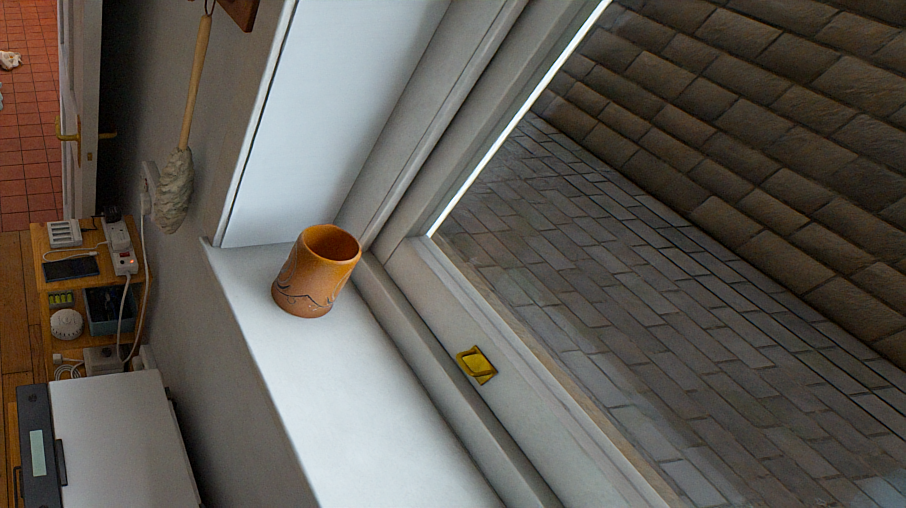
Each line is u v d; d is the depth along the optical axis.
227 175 0.796
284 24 0.602
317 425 0.674
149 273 1.326
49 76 3.742
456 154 0.647
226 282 0.845
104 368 1.705
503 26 0.551
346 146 0.759
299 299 0.772
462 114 0.632
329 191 0.828
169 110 1.104
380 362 0.743
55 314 1.566
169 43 1.053
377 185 0.766
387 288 0.779
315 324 0.788
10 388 1.991
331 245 0.776
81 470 1.003
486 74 0.594
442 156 0.669
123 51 1.472
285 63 0.638
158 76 1.156
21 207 2.732
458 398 0.660
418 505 0.607
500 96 0.580
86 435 1.052
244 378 0.859
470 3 0.581
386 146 0.738
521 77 0.561
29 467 1.006
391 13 0.608
